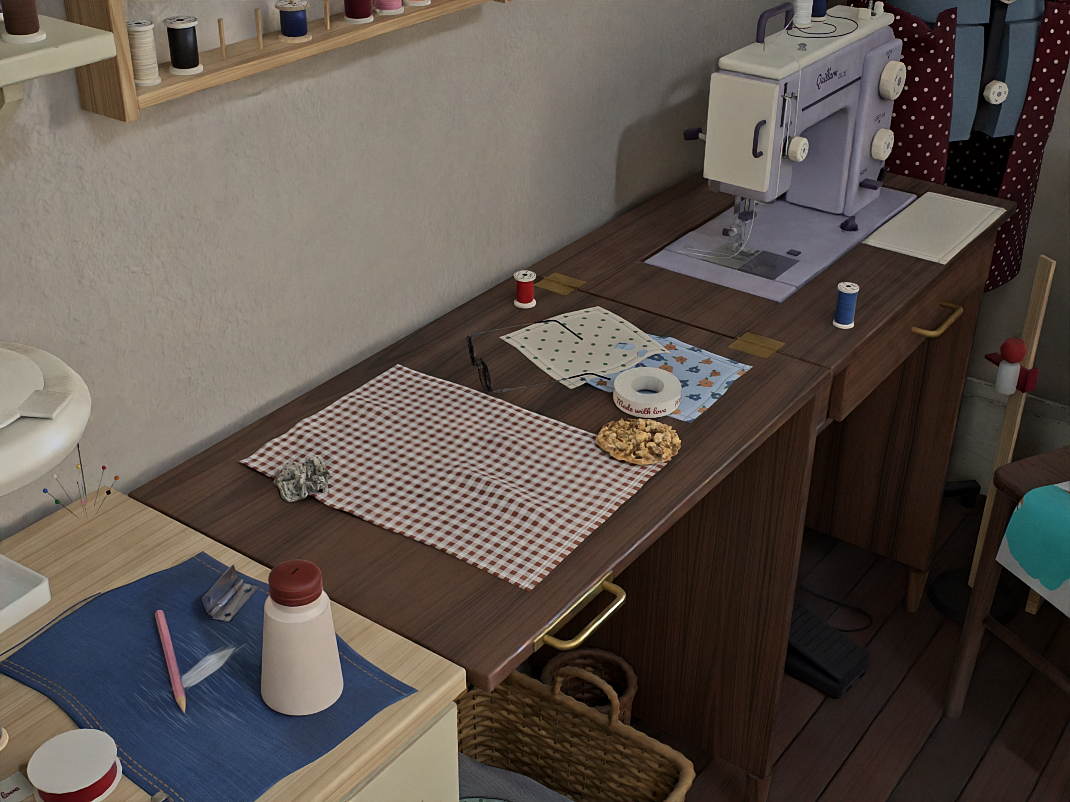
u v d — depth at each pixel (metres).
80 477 1.162
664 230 1.851
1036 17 2.083
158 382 1.313
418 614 1.127
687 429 1.391
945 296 1.812
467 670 1.072
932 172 2.112
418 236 1.582
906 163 2.104
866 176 1.896
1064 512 1.792
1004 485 1.867
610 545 1.214
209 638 1.061
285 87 1.332
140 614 1.087
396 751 1.001
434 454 1.342
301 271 1.433
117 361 1.262
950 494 2.585
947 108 2.061
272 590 0.952
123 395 1.281
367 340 1.563
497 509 1.258
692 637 1.832
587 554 1.202
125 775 0.935
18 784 0.927
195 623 1.077
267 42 1.260
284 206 1.382
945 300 1.818
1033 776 1.997
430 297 1.639
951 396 2.117
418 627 1.112
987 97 2.055
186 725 0.974
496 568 1.182
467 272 1.687
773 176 1.669
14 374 0.673
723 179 1.691
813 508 2.369
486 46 1.578
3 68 0.883
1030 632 2.286
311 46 1.258
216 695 1.005
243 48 1.241
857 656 2.152
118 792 0.922
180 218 1.272
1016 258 2.326
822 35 1.736
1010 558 1.857
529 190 1.746
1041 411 2.511
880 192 1.989
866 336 1.579
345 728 0.976
